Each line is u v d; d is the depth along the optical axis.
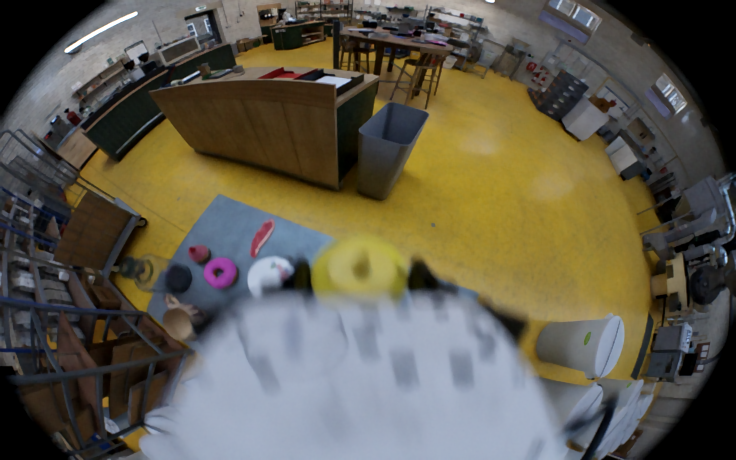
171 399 0.870
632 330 1.224
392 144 0.959
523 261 1.509
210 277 0.495
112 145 1.467
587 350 0.724
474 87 2.699
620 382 0.676
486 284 1.428
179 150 1.781
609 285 1.466
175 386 0.930
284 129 1.049
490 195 1.716
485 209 1.656
